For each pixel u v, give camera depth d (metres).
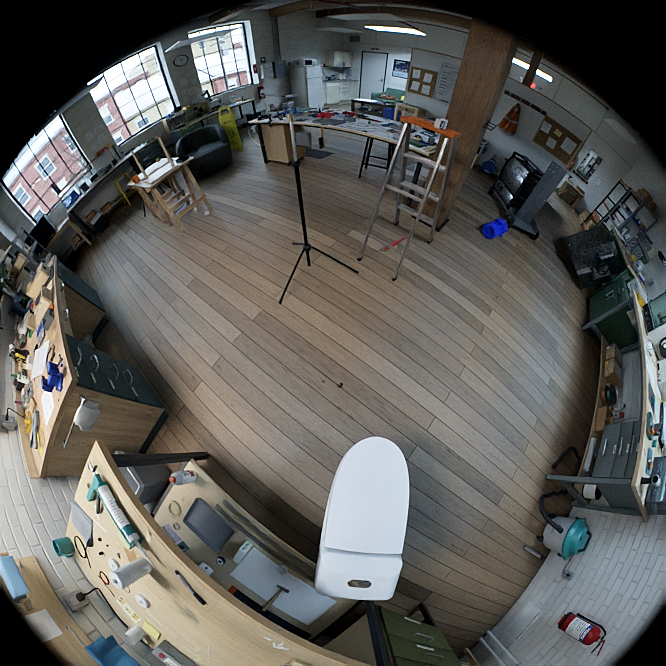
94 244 2.017
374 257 1.749
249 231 1.832
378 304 1.638
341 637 0.806
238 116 2.584
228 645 0.367
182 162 1.241
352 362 1.531
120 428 1.000
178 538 1.011
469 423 1.445
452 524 1.282
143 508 0.498
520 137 1.474
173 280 1.706
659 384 0.587
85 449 0.765
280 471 1.363
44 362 0.573
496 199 2.177
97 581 0.358
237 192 2.034
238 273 1.703
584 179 1.812
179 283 1.694
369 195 1.989
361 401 1.472
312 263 1.723
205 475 1.137
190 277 1.707
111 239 1.987
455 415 1.457
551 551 1.149
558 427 1.434
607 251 1.180
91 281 1.788
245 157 2.335
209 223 1.891
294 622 0.920
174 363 1.515
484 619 1.035
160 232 1.909
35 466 0.435
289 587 0.990
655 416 0.550
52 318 0.628
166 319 1.606
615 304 1.203
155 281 1.713
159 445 1.369
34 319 0.603
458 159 1.083
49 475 0.513
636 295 0.816
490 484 1.342
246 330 1.578
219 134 1.741
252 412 1.444
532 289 1.763
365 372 1.516
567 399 1.494
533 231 1.876
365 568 0.747
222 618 0.400
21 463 0.353
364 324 1.597
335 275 1.695
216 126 1.659
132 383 1.139
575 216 2.530
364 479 0.953
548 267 1.883
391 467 0.978
